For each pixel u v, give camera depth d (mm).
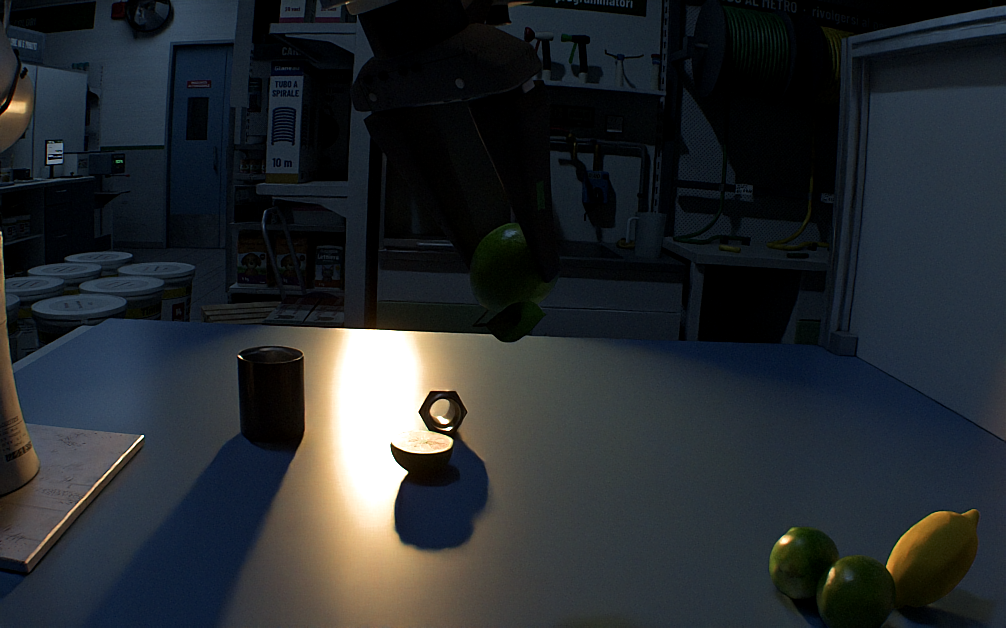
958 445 837
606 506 677
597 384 1049
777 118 3099
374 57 433
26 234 5413
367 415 877
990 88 878
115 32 7869
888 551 584
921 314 1073
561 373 1094
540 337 1299
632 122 3045
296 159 2643
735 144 3111
